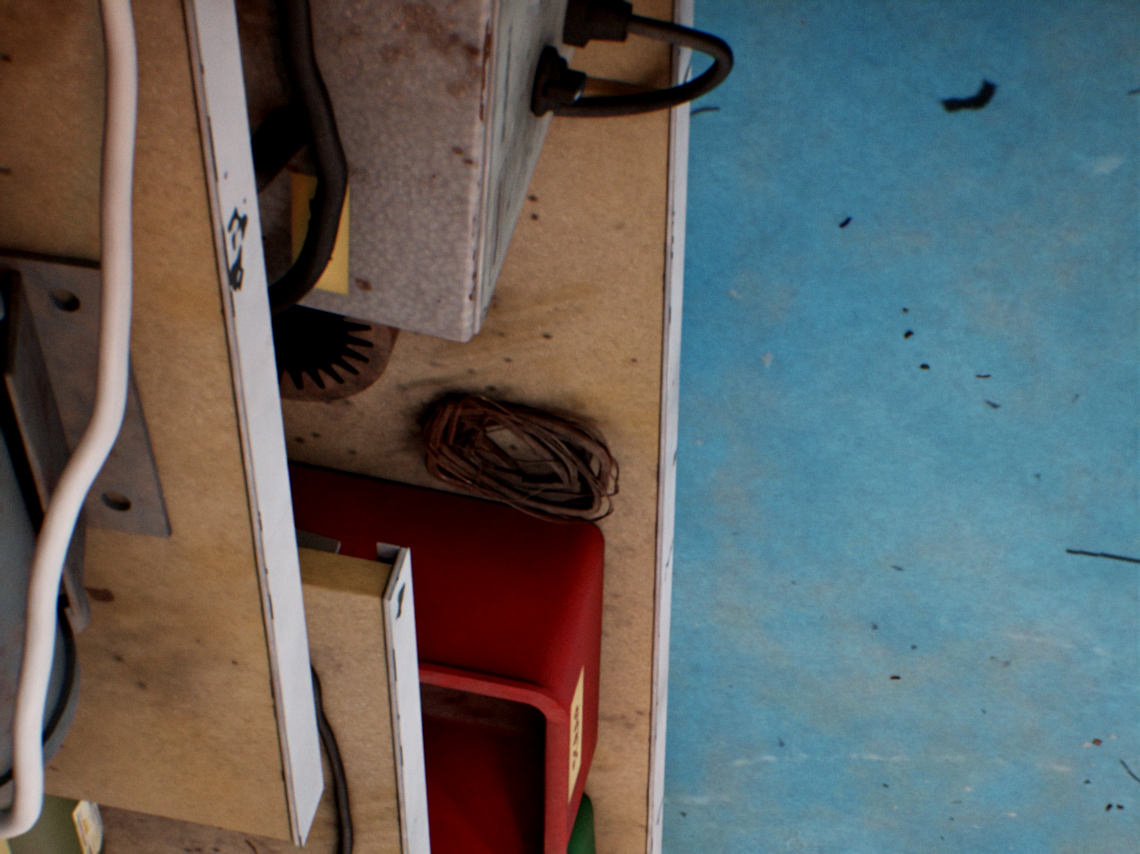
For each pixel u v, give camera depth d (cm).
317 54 114.1
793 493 186.0
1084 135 159.4
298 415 161.2
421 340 154.6
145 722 110.8
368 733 130.2
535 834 174.6
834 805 210.4
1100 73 156.0
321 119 113.7
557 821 163.7
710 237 170.6
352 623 124.3
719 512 188.8
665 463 157.9
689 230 170.6
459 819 174.9
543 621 158.5
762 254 170.8
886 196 165.5
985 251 167.2
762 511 187.9
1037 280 168.0
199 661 107.1
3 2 84.6
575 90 123.9
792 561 191.0
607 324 150.9
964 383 175.5
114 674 108.8
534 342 153.0
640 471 159.0
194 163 88.0
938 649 194.8
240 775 112.2
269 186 120.1
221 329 93.3
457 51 112.6
